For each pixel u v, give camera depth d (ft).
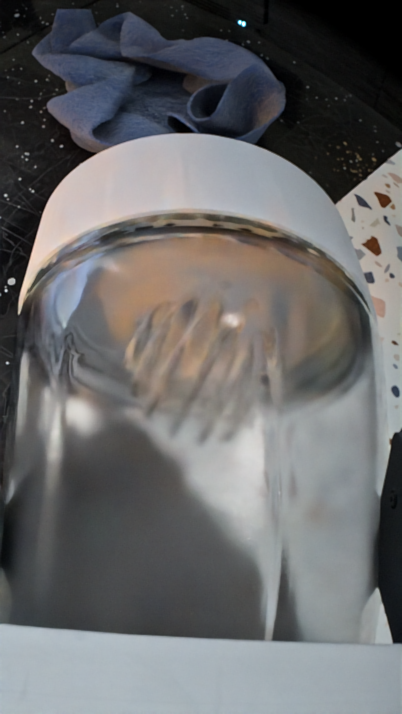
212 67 0.699
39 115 0.903
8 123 0.923
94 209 0.344
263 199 0.292
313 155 0.736
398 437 0.249
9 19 0.942
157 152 0.328
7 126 0.923
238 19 3.205
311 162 0.738
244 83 0.617
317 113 0.726
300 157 0.744
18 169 0.910
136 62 0.796
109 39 0.783
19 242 0.902
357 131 0.700
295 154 0.747
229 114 0.667
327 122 0.720
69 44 0.791
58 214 0.388
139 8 0.841
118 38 0.795
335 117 0.714
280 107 0.612
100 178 0.354
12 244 0.906
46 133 0.897
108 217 0.330
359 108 0.693
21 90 0.919
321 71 2.925
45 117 0.899
